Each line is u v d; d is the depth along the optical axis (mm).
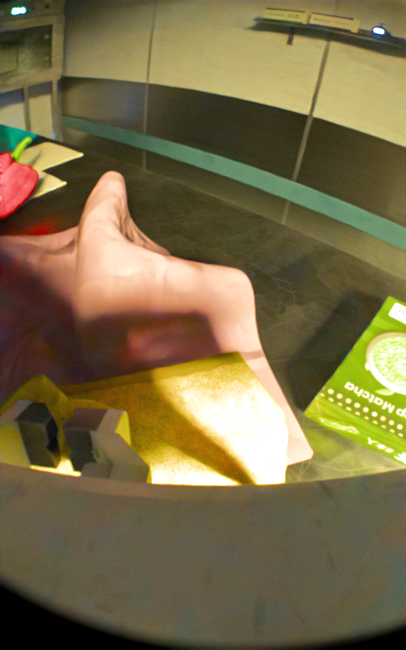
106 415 92
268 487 54
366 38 908
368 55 981
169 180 433
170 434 173
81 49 1609
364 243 1505
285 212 1639
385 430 181
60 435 86
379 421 185
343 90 1128
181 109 1569
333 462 198
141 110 1703
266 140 1450
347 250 1577
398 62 943
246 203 1733
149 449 114
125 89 1660
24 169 318
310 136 1330
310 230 1624
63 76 1838
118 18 1342
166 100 1577
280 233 371
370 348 225
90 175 428
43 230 331
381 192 1317
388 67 976
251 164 1572
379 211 1373
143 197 395
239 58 1240
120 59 1534
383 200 1333
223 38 1201
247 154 1549
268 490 53
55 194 386
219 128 1534
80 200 379
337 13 910
